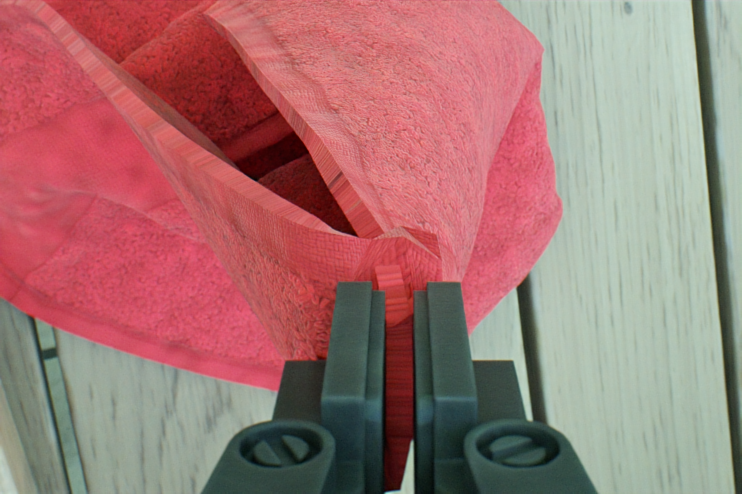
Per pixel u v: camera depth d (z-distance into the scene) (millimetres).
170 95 369
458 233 222
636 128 450
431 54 269
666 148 455
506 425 129
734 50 459
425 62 263
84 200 368
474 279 415
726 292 480
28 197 356
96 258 385
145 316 395
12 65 344
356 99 236
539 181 409
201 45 371
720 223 474
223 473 119
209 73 373
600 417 464
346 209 194
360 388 133
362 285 165
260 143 378
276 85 236
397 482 157
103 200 373
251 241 185
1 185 355
